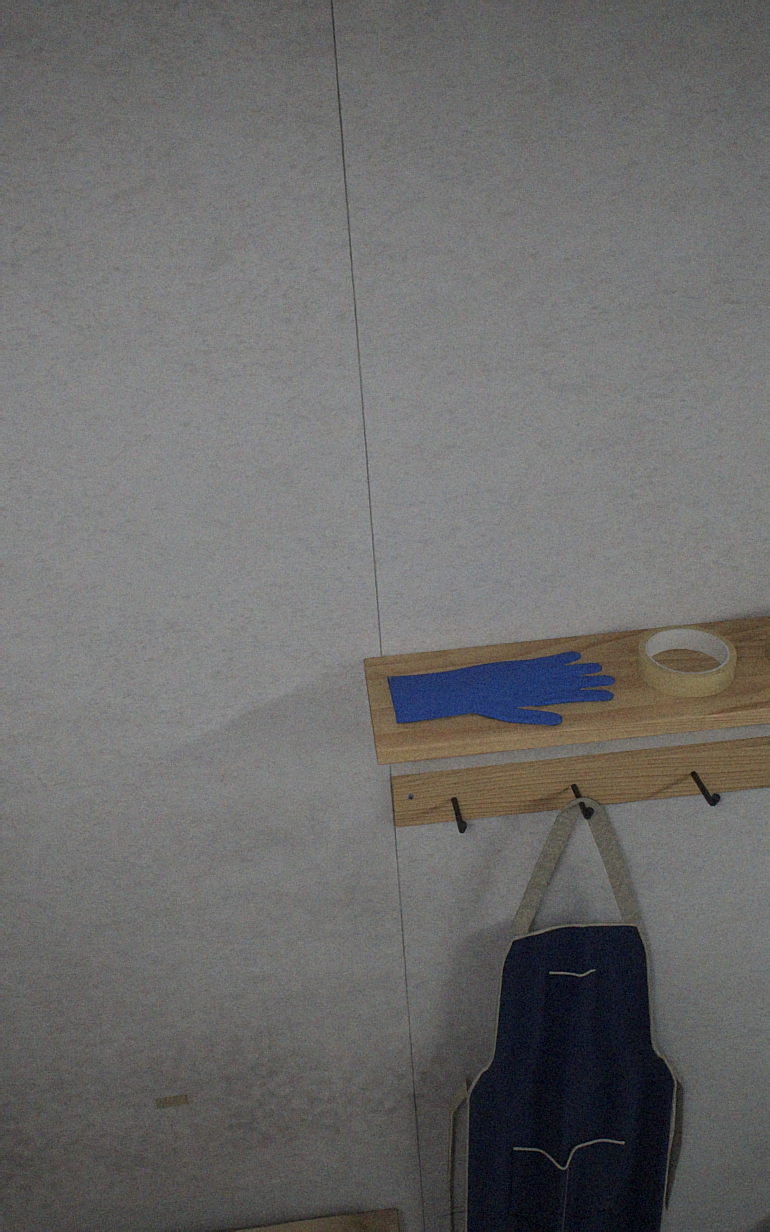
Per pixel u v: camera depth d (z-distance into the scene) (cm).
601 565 110.8
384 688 108.8
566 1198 161.2
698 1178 171.9
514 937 131.9
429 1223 171.8
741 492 107.8
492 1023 147.9
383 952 138.5
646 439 103.7
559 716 102.2
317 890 131.6
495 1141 154.0
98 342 94.0
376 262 92.6
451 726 102.8
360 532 106.1
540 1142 155.6
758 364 100.8
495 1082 146.7
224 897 130.7
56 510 102.0
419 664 112.0
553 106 87.6
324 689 115.8
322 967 138.9
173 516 103.4
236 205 89.2
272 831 125.9
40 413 96.9
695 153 90.6
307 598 109.6
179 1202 162.4
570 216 92.2
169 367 95.7
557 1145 152.4
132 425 98.2
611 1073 148.3
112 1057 144.0
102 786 119.9
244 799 122.9
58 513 102.1
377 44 84.2
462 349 97.3
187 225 89.7
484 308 95.6
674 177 91.4
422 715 103.5
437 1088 154.3
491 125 87.9
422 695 106.3
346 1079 151.3
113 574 106.1
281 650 112.6
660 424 103.1
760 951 145.0
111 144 86.1
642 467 105.3
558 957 134.9
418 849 129.6
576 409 101.4
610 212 92.3
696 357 99.9
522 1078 146.9
